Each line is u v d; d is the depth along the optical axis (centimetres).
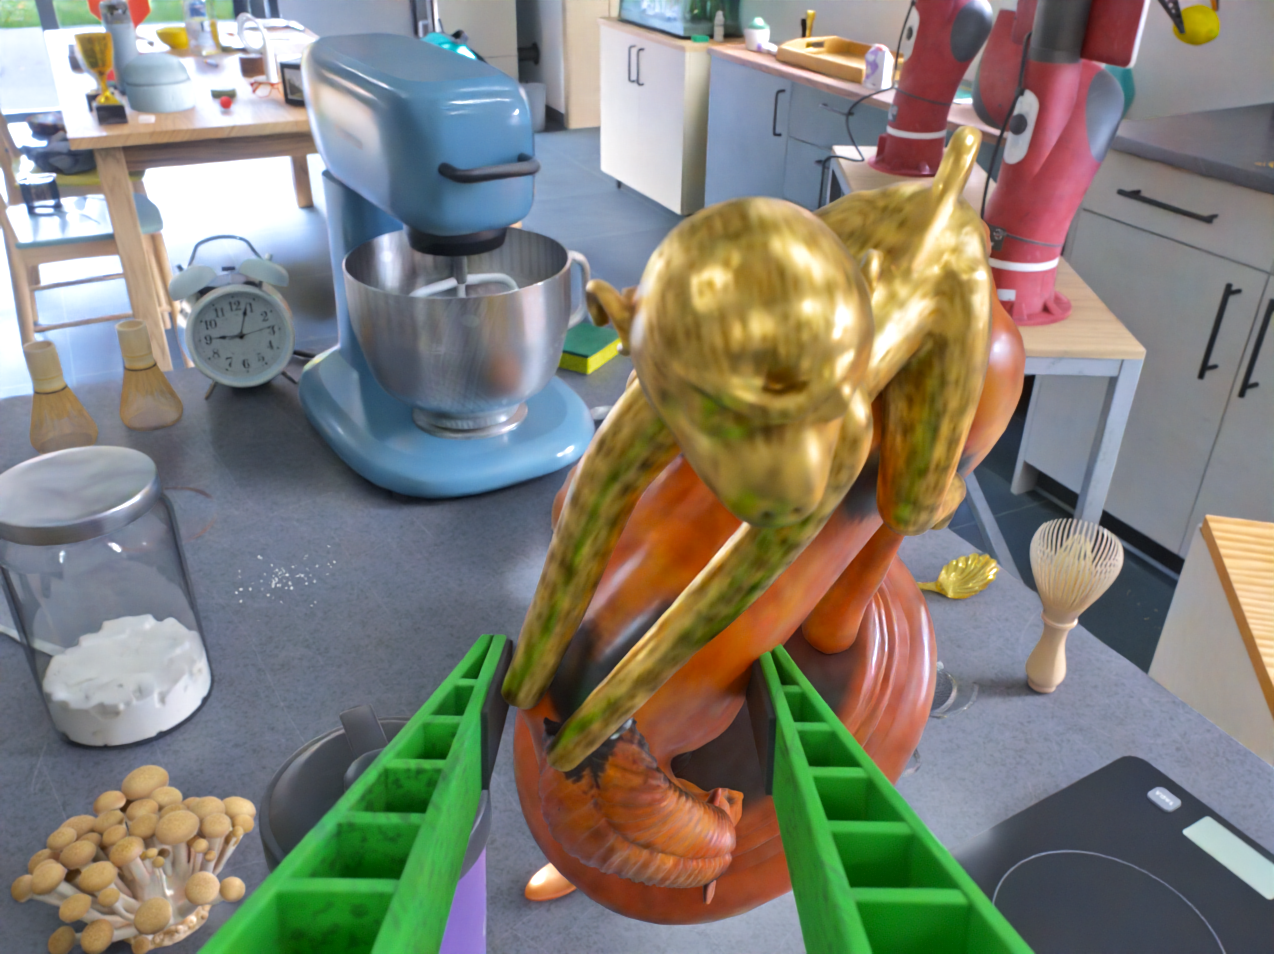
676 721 16.3
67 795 67.2
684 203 457.1
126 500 64.0
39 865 56.0
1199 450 228.1
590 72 617.6
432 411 96.4
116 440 106.3
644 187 483.0
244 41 343.0
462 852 13.3
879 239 14.0
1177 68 279.4
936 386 14.4
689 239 9.9
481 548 91.1
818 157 348.9
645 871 17.5
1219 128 232.6
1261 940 57.1
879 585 25.1
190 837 56.6
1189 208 217.9
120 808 61.4
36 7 580.5
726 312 9.4
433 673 77.4
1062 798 65.4
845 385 10.0
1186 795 65.7
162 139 289.6
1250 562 115.3
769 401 9.5
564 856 25.1
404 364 92.4
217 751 70.5
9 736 71.4
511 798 67.4
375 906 10.4
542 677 14.8
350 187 98.8
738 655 16.4
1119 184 231.4
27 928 59.0
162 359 322.0
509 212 90.2
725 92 389.8
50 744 70.9
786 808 13.6
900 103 254.0
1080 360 170.8
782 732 14.2
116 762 69.6
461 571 88.2
